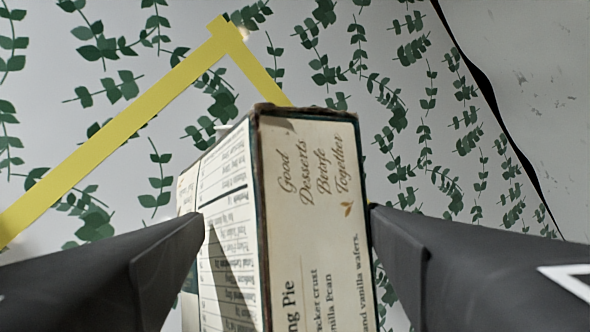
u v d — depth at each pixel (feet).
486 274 0.170
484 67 1.982
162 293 0.253
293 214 0.319
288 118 0.344
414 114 1.823
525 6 1.555
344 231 0.338
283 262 0.305
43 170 1.154
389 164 1.771
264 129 0.327
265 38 1.455
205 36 1.351
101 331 0.178
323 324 0.309
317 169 0.342
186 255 0.314
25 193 1.135
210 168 0.411
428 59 1.843
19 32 1.105
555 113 1.852
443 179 1.940
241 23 1.408
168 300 0.265
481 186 2.078
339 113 0.369
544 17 1.539
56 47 1.149
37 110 1.137
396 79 1.760
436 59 1.867
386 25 1.715
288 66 1.506
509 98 2.017
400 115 1.784
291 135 0.339
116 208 1.253
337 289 0.322
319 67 1.570
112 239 0.260
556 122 1.881
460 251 0.201
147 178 1.292
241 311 0.323
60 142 1.170
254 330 0.302
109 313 0.187
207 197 0.405
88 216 1.217
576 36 1.533
